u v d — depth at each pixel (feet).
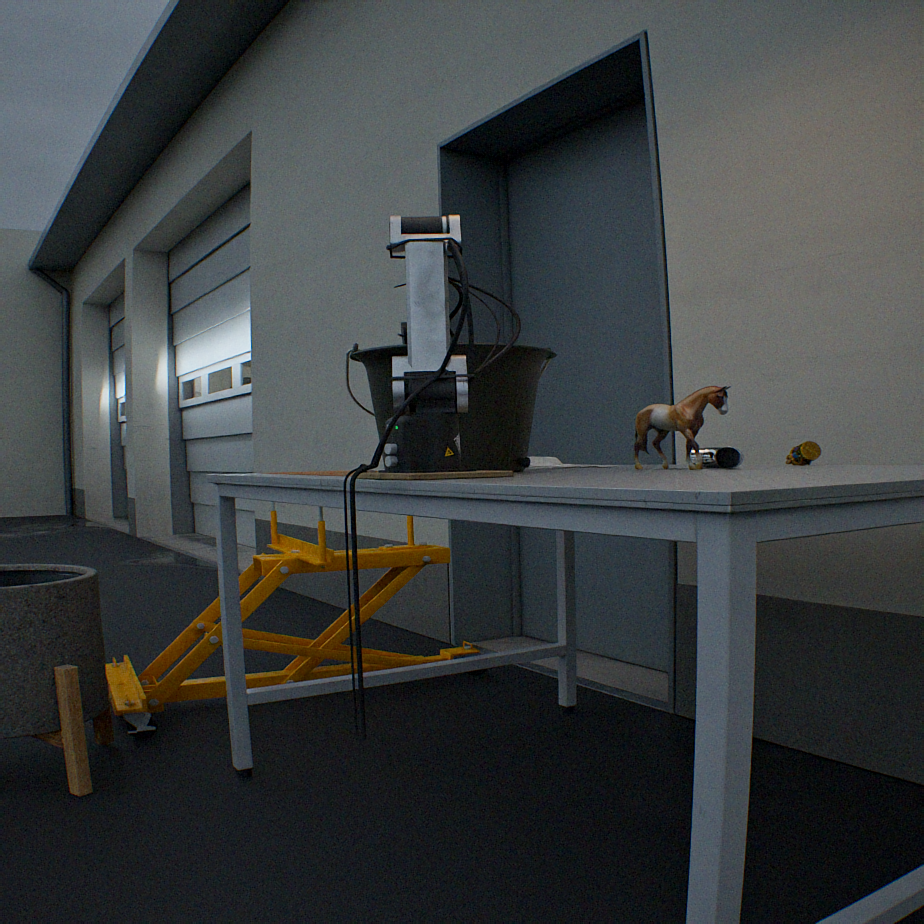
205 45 14.624
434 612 9.720
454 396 3.536
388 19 10.248
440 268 3.581
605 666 8.269
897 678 5.010
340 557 7.389
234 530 5.400
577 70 7.277
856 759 5.236
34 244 32.395
